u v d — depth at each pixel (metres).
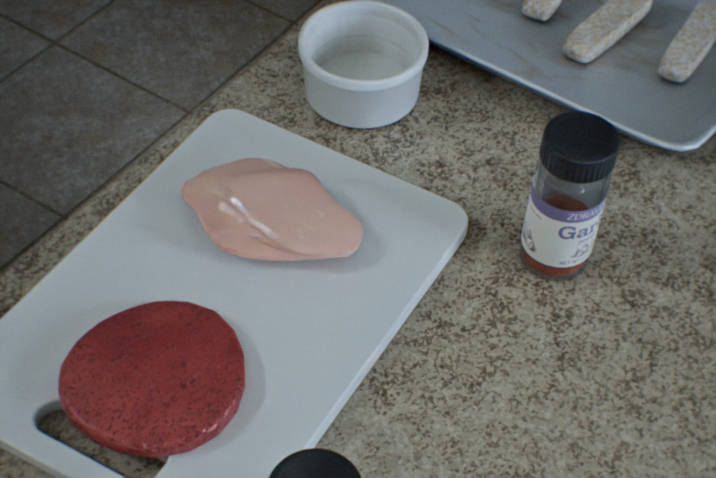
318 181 0.740
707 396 0.684
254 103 0.831
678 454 0.658
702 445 0.663
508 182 0.790
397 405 0.672
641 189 0.790
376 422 0.664
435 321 0.712
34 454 0.629
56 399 0.652
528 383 0.685
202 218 0.721
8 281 0.719
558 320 0.716
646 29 0.894
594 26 0.870
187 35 2.310
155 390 0.639
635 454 0.657
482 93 0.847
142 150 2.103
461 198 0.779
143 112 2.165
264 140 0.790
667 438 0.665
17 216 1.989
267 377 0.666
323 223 0.714
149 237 0.731
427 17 0.896
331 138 0.812
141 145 2.110
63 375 0.647
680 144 0.790
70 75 2.221
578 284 0.735
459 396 0.677
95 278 0.708
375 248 0.732
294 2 2.390
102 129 2.132
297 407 0.654
